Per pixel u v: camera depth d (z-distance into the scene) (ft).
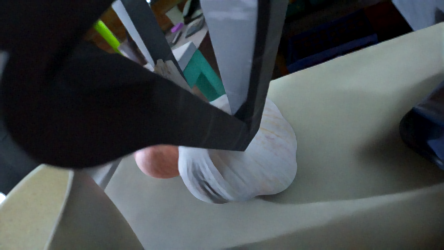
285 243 0.318
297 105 0.495
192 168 0.337
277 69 4.191
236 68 0.204
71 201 0.223
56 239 0.188
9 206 0.358
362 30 4.592
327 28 4.719
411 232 0.247
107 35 4.469
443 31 0.410
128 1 0.299
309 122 0.446
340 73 0.491
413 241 0.240
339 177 0.342
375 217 0.280
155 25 0.329
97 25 4.337
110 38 4.509
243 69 0.198
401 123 0.307
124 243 0.271
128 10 0.302
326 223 0.308
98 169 0.850
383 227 0.267
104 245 0.235
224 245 0.365
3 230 0.351
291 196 0.363
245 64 0.192
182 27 4.518
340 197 0.321
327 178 0.351
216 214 0.415
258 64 0.188
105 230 0.248
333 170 0.354
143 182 0.607
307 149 0.406
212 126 0.178
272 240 0.331
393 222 0.264
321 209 0.324
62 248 0.190
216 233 0.388
